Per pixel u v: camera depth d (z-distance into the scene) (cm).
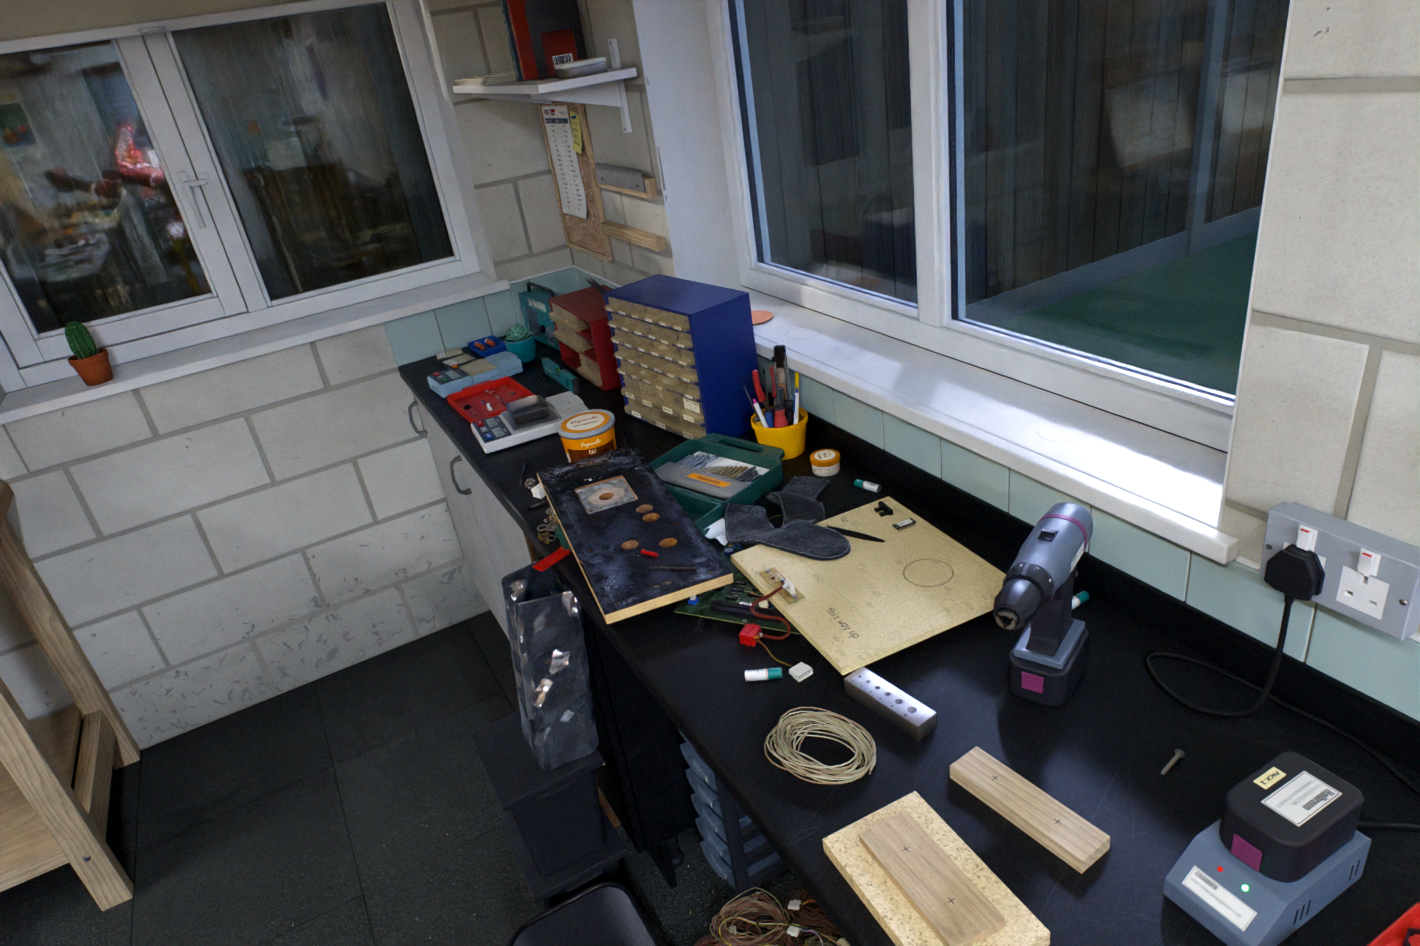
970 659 119.7
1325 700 101.0
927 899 86.3
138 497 246.6
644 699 178.4
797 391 171.6
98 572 248.4
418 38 255.4
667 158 207.1
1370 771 95.6
